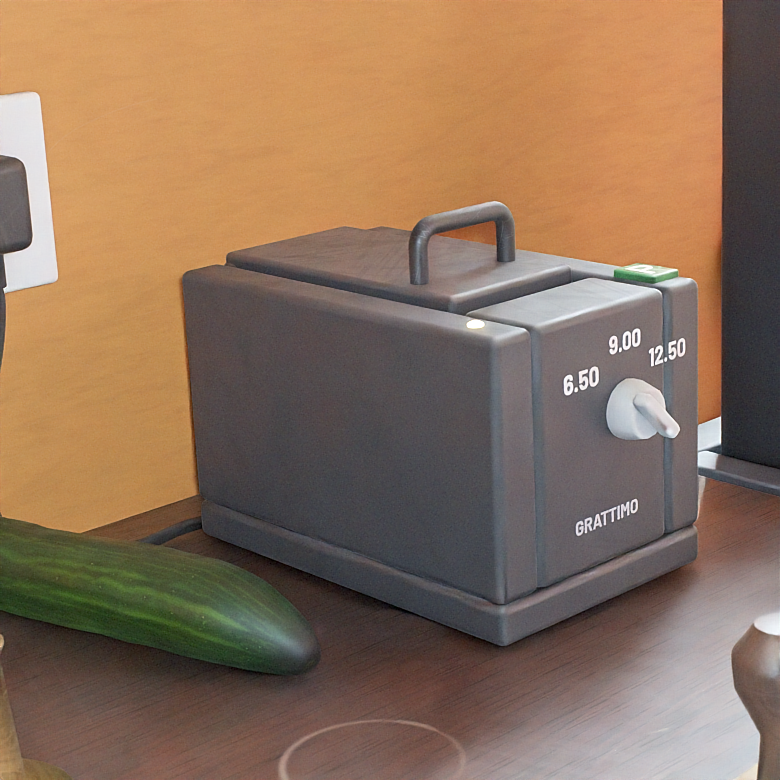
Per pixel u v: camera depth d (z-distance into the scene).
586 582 0.737
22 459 0.840
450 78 0.978
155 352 0.880
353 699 0.683
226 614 0.694
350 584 0.771
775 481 0.916
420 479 0.723
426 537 0.728
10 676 0.716
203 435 0.824
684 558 0.778
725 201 0.926
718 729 0.647
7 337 0.823
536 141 1.032
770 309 0.920
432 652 0.719
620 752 0.634
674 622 0.735
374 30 0.937
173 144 0.865
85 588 0.726
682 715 0.659
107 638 0.746
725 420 0.958
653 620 0.738
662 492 0.760
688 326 0.752
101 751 0.653
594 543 0.736
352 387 0.740
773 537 0.817
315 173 0.927
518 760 0.632
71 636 0.749
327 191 0.935
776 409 0.931
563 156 1.049
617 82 1.069
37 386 0.838
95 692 0.699
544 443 0.705
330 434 0.758
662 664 0.699
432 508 0.721
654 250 1.119
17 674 0.717
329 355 0.747
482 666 0.705
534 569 0.714
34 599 0.745
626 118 1.080
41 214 0.816
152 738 0.660
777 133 0.893
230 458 0.813
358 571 0.765
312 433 0.766
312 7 0.907
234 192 0.895
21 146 0.803
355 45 0.930
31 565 0.742
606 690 0.680
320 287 0.767
